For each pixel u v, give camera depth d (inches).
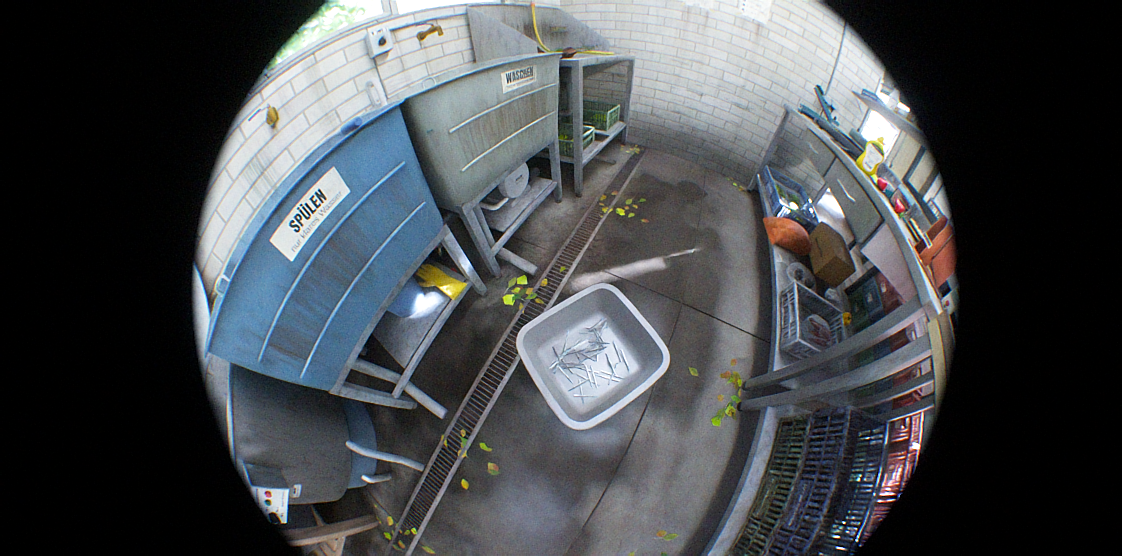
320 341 12.97
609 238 49.08
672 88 49.91
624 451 28.92
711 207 55.45
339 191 11.19
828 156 18.37
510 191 41.45
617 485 26.19
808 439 14.40
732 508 16.70
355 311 16.99
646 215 52.89
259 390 6.39
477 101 19.42
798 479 12.06
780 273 34.41
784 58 21.99
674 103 54.04
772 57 24.23
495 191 46.18
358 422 22.12
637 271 44.72
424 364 35.51
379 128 11.69
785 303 29.62
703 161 65.99
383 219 16.93
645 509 23.71
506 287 43.33
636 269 44.96
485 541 20.26
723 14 21.04
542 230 50.59
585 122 59.34
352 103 16.64
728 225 52.03
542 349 36.16
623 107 63.06
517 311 40.80
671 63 42.77
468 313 40.66
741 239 49.63
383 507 20.03
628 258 46.33
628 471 27.27
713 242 48.79
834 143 16.13
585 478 26.95
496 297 42.28
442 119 17.12
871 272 29.52
